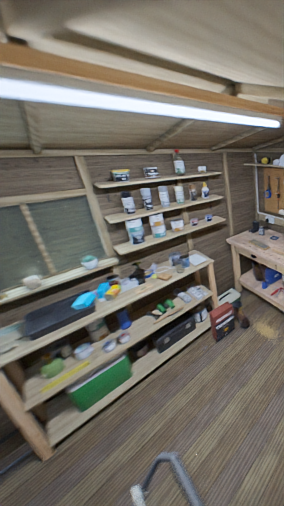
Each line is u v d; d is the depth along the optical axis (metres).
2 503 1.213
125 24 0.369
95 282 1.735
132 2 0.146
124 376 1.735
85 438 1.483
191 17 0.279
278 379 1.859
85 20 0.216
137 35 0.431
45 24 0.271
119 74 0.594
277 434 1.502
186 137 1.713
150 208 1.800
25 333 1.237
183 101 0.751
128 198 1.656
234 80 0.872
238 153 2.655
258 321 2.478
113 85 0.593
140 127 1.294
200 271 2.558
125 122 1.173
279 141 2.446
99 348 1.629
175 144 1.882
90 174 1.573
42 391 1.326
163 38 0.415
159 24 0.333
